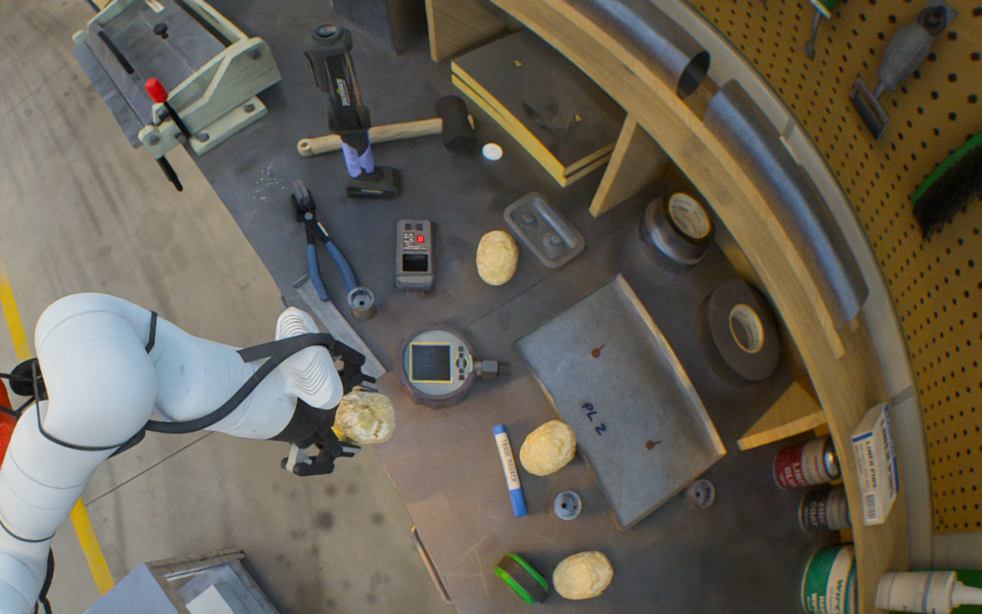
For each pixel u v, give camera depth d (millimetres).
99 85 1020
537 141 644
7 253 2379
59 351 304
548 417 636
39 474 358
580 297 635
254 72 846
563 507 609
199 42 924
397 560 1457
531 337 661
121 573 1829
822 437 321
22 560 505
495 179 711
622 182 549
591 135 600
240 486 1701
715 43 277
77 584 1898
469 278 712
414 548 1443
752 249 319
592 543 582
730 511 485
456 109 699
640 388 579
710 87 334
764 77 212
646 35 323
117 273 2063
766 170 259
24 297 2267
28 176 2435
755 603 433
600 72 414
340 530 1544
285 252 846
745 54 221
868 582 159
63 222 2254
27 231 2348
